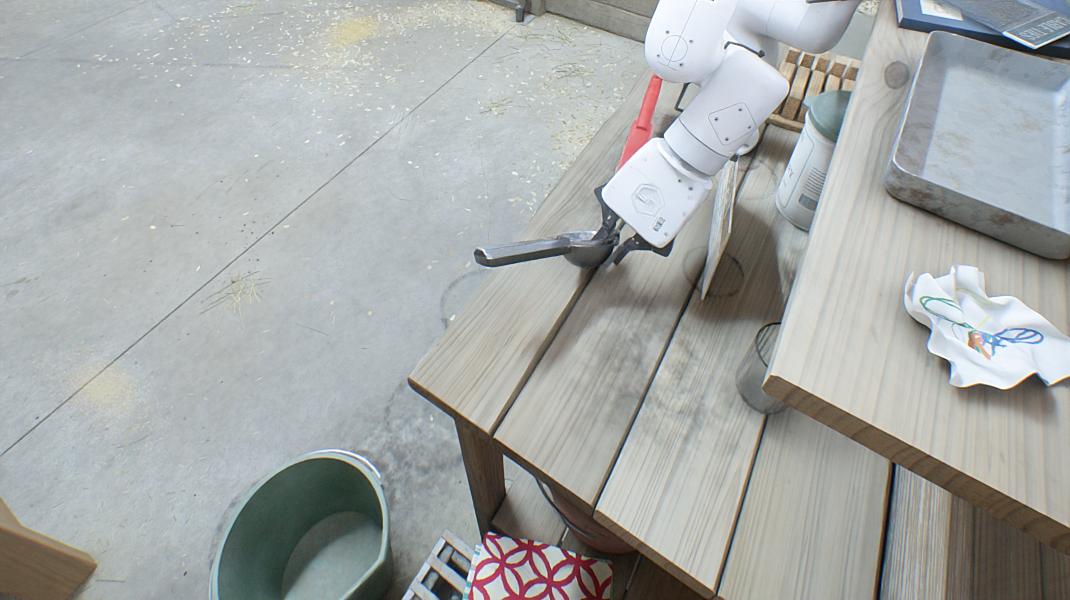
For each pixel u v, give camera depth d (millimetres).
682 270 780
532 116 2328
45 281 1747
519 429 626
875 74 522
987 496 278
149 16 2927
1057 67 482
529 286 762
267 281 1747
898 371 315
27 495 1317
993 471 277
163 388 1502
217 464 1366
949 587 431
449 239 1865
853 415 298
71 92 2452
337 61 2625
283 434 1416
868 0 1419
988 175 424
